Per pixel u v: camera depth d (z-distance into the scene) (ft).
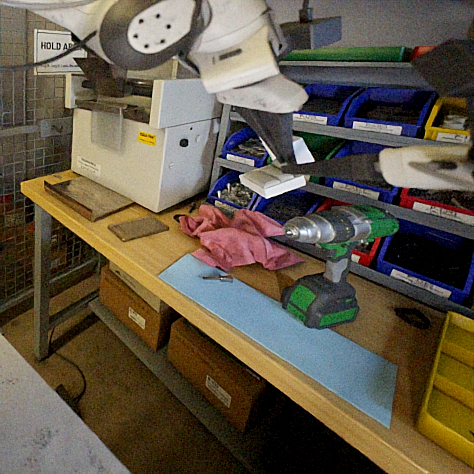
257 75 0.905
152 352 3.620
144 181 2.839
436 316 1.723
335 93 2.611
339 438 2.712
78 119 3.554
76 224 2.672
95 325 4.605
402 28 2.355
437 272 1.874
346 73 2.651
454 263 1.928
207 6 0.885
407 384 1.353
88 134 3.435
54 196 3.132
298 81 2.941
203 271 2.055
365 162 0.900
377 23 2.462
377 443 1.162
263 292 1.885
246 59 0.928
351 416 1.227
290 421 2.848
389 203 1.949
